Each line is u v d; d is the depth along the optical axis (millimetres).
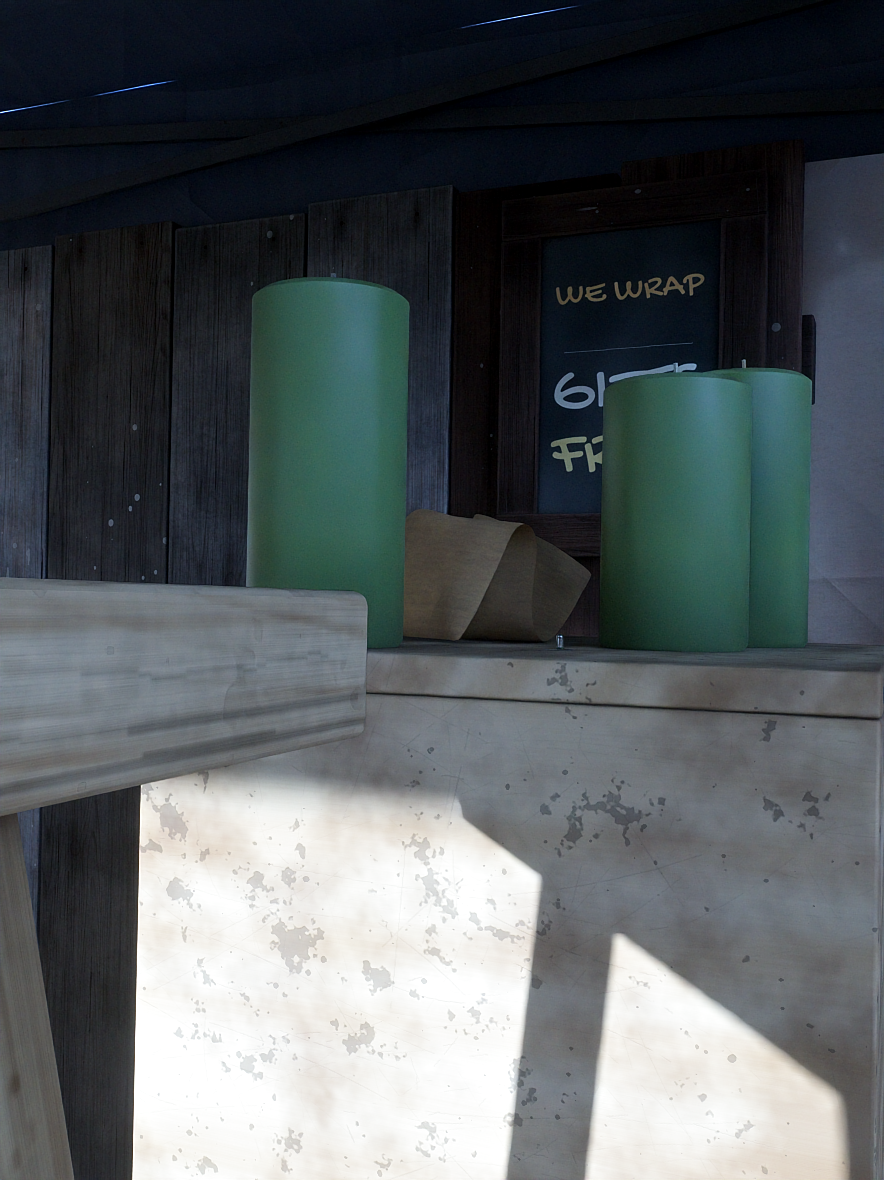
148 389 1340
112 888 1348
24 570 1406
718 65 1218
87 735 103
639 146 1249
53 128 1555
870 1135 384
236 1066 477
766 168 1078
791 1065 393
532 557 612
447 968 442
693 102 1206
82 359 1377
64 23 1396
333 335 492
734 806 402
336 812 461
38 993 112
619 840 417
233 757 126
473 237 1189
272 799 472
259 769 475
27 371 1409
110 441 1360
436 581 616
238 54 1418
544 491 1145
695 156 1103
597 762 421
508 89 1308
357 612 153
